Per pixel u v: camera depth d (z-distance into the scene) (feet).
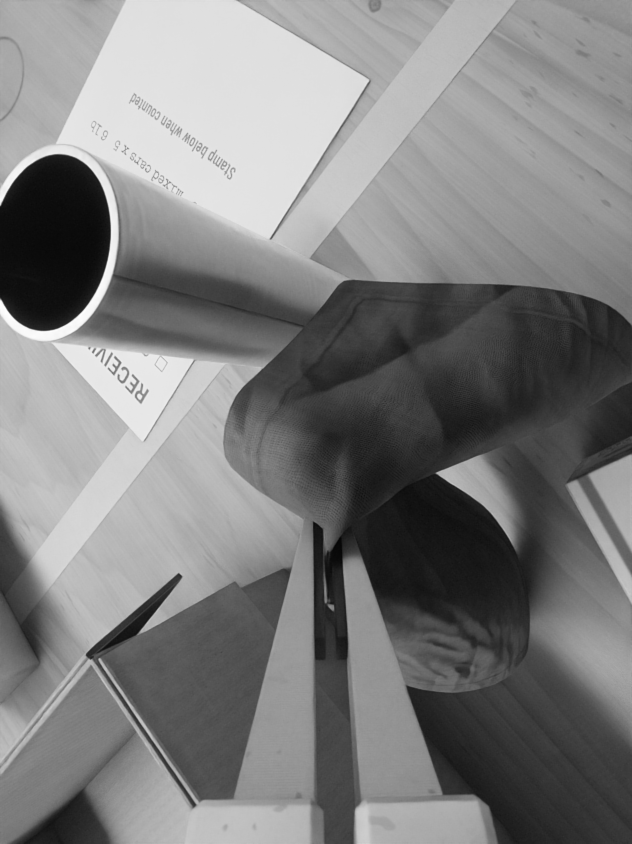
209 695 0.838
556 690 1.036
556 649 1.035
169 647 0.860
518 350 0.469
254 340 0.552
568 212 1.007
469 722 1.107
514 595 0.797
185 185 1.360
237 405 0.424
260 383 0.438
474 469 1.091
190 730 0.789
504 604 0.738
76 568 1.559
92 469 1.522
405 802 0.235
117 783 1.498
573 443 1.014
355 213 1.181
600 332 0.493
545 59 1.015
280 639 0.324
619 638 0.989
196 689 0.835
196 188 1.346
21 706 1.677
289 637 0.325
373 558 0.485
